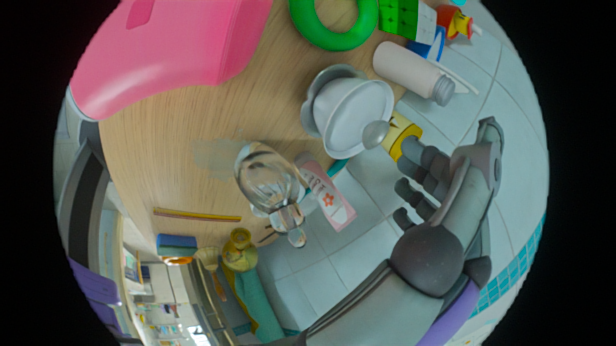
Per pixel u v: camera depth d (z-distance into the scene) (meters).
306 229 0.446
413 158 0.068
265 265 0.642
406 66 0.115
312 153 0.252
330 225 0.382
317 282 0.400
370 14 0.083
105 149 0.063
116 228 0.582
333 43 0.103
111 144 0.067
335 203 0.194
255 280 0.640
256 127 0.165
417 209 0.079
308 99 0.143
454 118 0.169
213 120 0.131
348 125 0.132
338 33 0.102
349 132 0.139
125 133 0.076
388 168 0.279
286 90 0.146
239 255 0.306
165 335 0.777
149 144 0.103
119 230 0.621
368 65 0.158
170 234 0.223
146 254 1.382
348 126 0.133
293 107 0.167
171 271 1.739
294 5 0.067
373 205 0.300
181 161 0.142
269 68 0.119
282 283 0.536
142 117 0.082
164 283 1.470
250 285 0.610
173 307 1.258
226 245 0.323
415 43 0.123
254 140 0.177
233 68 0.053
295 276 0.477
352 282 0.314
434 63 0.126
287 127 0.187
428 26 0.068
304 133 0.209
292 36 0.101
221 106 0.125
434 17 0.056
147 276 1.462
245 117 0.148
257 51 0.101
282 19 0.084
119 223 0.656
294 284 0.480
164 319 1.084
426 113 0.213
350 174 0.346
